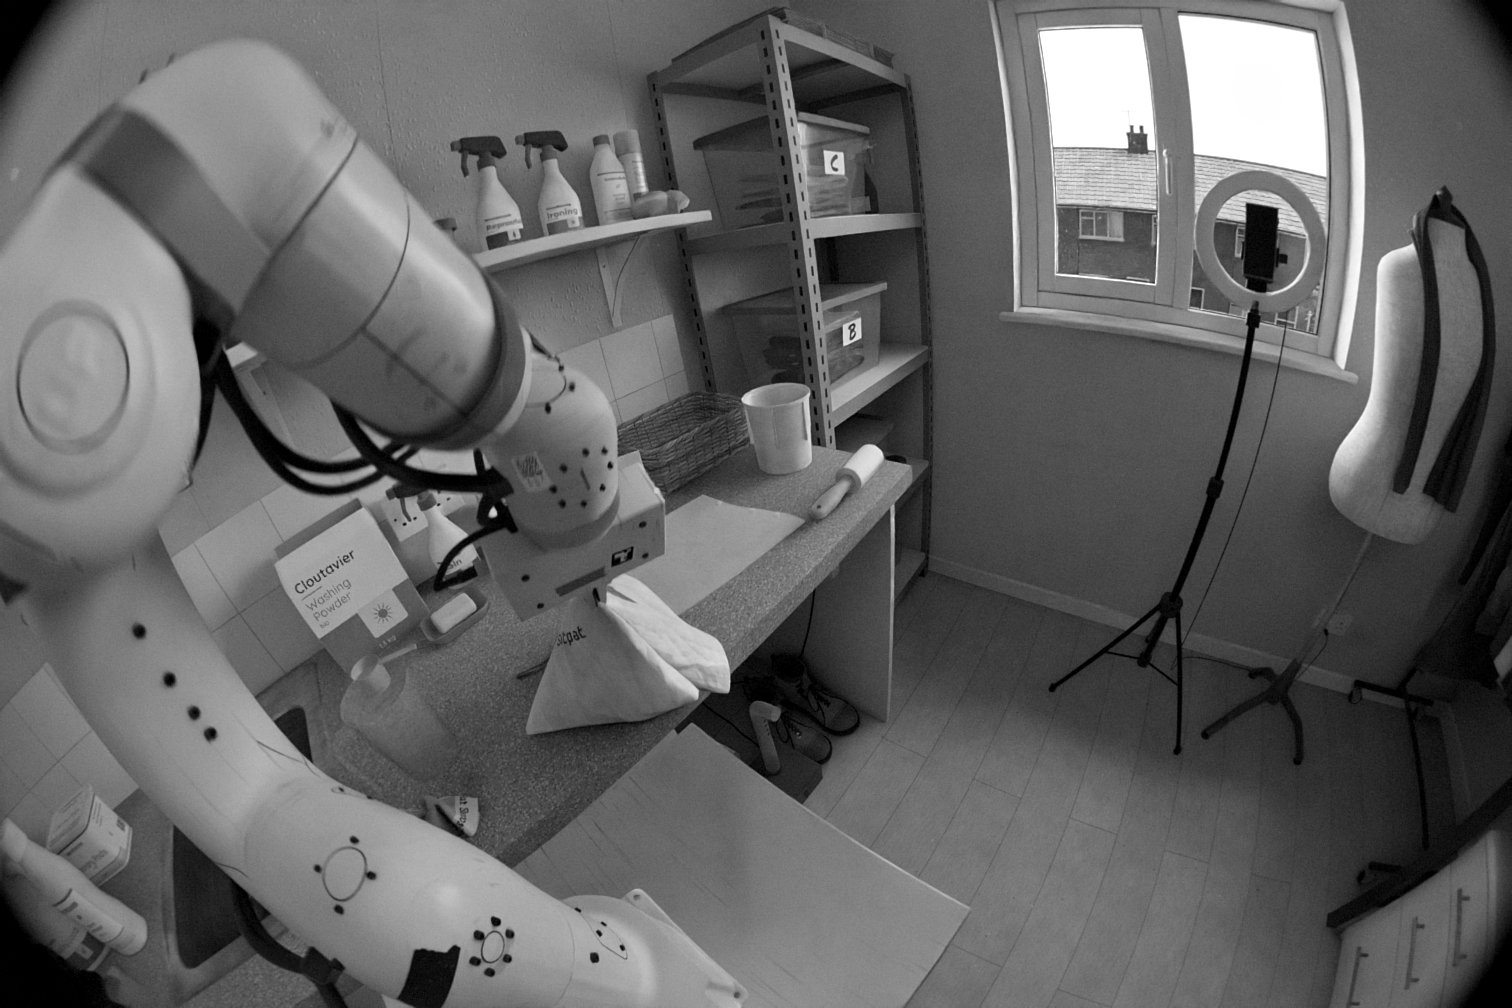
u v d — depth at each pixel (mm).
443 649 628
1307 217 460
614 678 456
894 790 1166
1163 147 827
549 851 336
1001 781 1113
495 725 502
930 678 1481
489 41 595
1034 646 1495
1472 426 262
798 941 261
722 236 982
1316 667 929
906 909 270
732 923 279
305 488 158
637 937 221
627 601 477
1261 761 843
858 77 1032
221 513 475
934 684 1457
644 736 492
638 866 325
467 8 529
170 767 77
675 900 298
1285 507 913
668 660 485
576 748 470
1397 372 414
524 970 115
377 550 610
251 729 124
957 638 1605
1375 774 564
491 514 793
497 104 666
